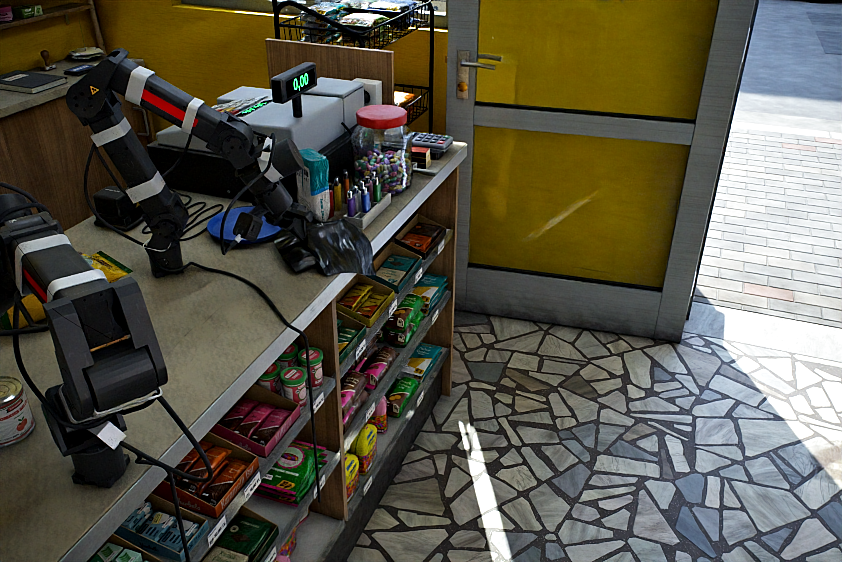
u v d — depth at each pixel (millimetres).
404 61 2857
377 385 1951
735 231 3747
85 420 910
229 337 1308
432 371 2396
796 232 3744
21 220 888
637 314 2879
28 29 2955
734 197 4110
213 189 1816
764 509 2180
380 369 1965
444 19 2790
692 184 2586
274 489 1612
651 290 2829
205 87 3228
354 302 1850
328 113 1817
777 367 2773
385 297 1907
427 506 2173
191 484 1318
